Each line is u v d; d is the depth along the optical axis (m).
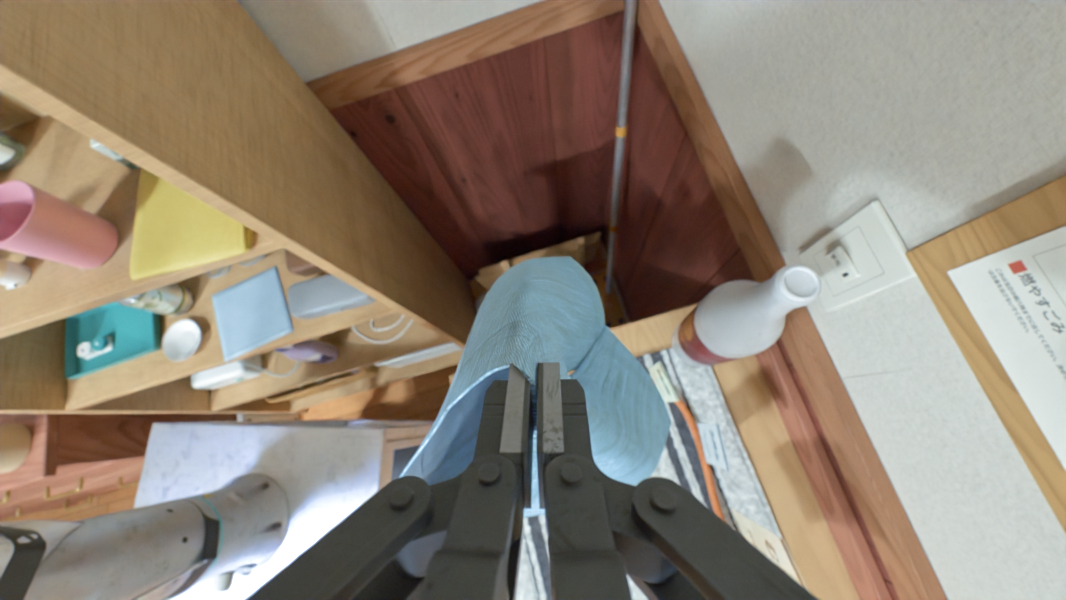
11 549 0.376
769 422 0.561
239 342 0.801
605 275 1.516
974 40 0.241
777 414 0.562
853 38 0.316
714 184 0.560
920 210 0.303
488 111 0.805
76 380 0.834
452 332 1.090
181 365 0.809
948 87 0.262
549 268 0.298
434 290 1.033
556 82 0.781
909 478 0.392
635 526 0.083
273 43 0.586
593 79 0.798
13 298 0.500
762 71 0.427
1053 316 0.236
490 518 0.081
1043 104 0.219
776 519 0.532
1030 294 0.244
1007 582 0.322
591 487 0.086
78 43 0.284
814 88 0.367
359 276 0.622
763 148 0.463
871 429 0.423
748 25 0.428
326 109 0.686
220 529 0.596
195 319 0.830
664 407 0.365
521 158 0.972
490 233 1.287
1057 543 0.277
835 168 0.370
